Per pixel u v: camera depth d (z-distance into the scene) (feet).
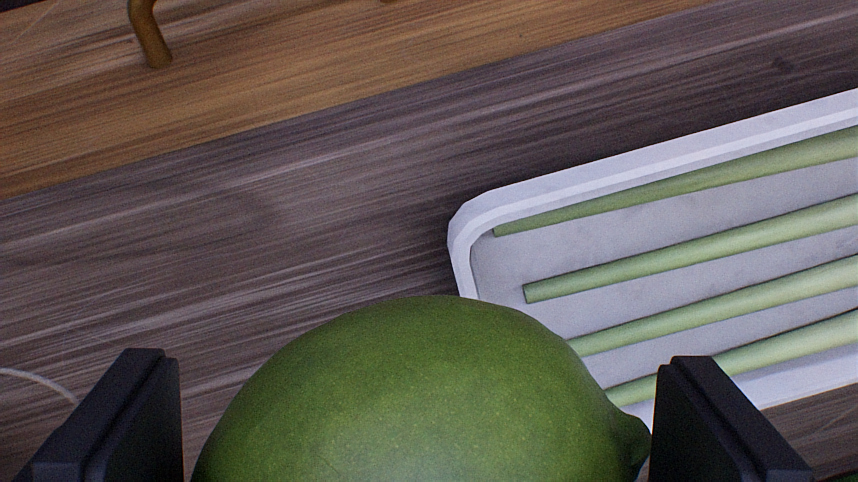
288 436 0.411
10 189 1.163
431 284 1.193
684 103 1.088
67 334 1.135
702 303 1.268
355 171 1.063
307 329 1.203
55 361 1.158
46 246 1.050
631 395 1.344
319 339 0.456
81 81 1.329
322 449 0.402
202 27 1.376
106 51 1.381
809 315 1.352
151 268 1.096
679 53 1.055
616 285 1.241
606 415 0.450
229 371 1.224
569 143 1.094
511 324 0.454
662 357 1.350
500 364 0.423
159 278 1.107
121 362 0.433
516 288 1.210
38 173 1.177
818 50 1.076
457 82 1.099
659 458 0.464
